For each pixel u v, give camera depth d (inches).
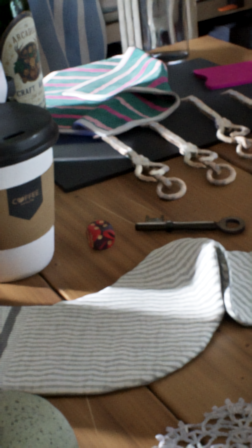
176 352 18.03
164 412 16.58
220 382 17.25
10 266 21.30
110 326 19.15
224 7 119.74
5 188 20.07
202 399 16.84
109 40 114.25
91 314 19.66
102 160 27.74
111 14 114.54
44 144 20.11
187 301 19.67
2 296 21.08
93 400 17.13
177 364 17.69
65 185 26.27
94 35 111.99
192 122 29.99
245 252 21.48
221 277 19.04
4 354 18.58
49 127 20.50
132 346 18.38
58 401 17.21
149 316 19.36
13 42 26.56
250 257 21.22
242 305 19.36
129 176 26.81
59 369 17.83
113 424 16.42
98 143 29.11
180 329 18.77
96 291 20.86
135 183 26.29
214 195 24.98
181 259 20.17
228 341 18.47
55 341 18.79
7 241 20.84
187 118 30.39
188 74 34.91
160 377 17.45
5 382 17.67
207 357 18.04
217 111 30.72
